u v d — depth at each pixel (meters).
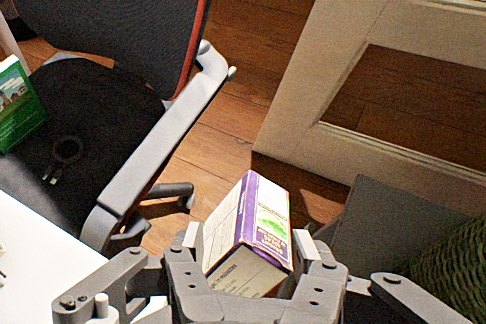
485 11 0.589
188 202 1.164
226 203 0.224
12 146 0.831
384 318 0.127
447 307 0.112
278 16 1.566
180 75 0.603
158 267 0.160
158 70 0.670
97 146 0.802
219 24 1.606
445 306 0.113
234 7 1.643
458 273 0.420
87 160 0.789
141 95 0.844
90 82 0.897
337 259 0.645
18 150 0.835
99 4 0.700
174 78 0.623
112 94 0.865
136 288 0.162
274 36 1.513
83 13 0.742
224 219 0.206
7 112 0.753
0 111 0.737
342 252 0.650
